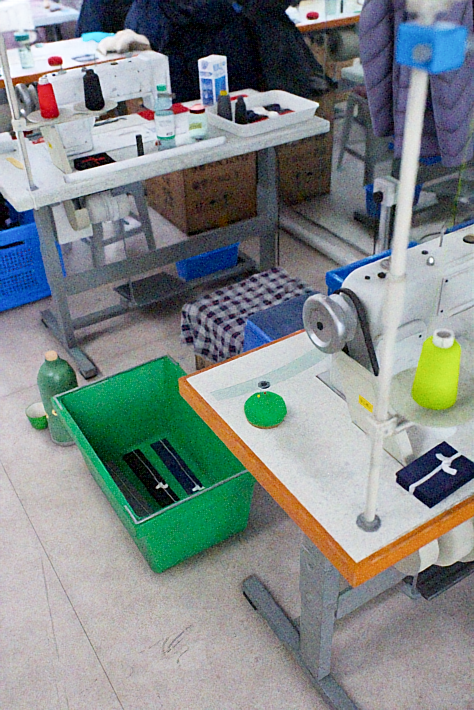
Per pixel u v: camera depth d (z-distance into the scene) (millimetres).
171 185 3530
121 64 2390
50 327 2890
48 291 3120
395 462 1194
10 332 2930
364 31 2366
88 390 2167
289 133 2549
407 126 724
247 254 3400
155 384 2291
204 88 2769
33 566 1974
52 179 2260
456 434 1244
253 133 2510
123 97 2422
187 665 1721
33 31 3471
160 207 3754
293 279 2573
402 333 1213
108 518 2104
